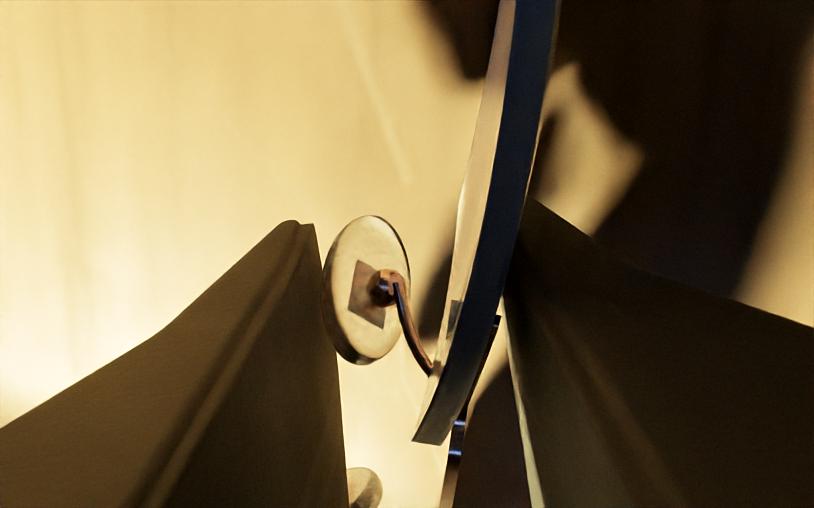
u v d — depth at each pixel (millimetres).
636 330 67
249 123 115
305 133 114
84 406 68
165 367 72
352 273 102
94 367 130
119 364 74
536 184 111
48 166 121
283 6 109
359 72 110
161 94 115
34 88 118
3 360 132
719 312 67
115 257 124
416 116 111
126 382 71
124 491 56
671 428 54
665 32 103
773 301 111
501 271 77
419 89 110
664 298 71
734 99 104
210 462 64
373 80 110
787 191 107
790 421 53
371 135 113
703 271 111
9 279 128
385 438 126
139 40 113
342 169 115
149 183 119
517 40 70
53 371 131
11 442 64
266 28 110
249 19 110
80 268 125
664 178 109
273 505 76
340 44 110
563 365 65
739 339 63
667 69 105
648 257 112
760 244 109
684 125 106
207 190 118
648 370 61
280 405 81
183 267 122
